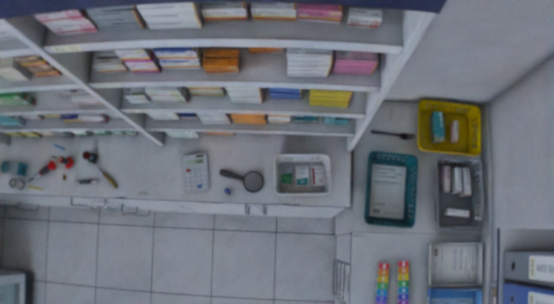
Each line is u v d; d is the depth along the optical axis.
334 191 1.645
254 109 1.205
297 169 1.641
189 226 2.580
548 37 1.067
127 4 0.601
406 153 1.711
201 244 2.569
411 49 0.754
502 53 1.211
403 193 1.690
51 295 2.534
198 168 1.635
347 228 1.977
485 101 1.651
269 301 2.535
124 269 2.553
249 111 1.210
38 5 0.579
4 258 2.557
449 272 1.655
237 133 1.668
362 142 1.715
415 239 1.675
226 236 2.574
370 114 1.166
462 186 1.648
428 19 0.641
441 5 0.579
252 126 1.426
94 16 0.715
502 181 1.532
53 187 1.648
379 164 1.703
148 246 2.568
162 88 1.105
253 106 1.206
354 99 1.208
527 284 0.988
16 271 2.484
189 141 1.665
